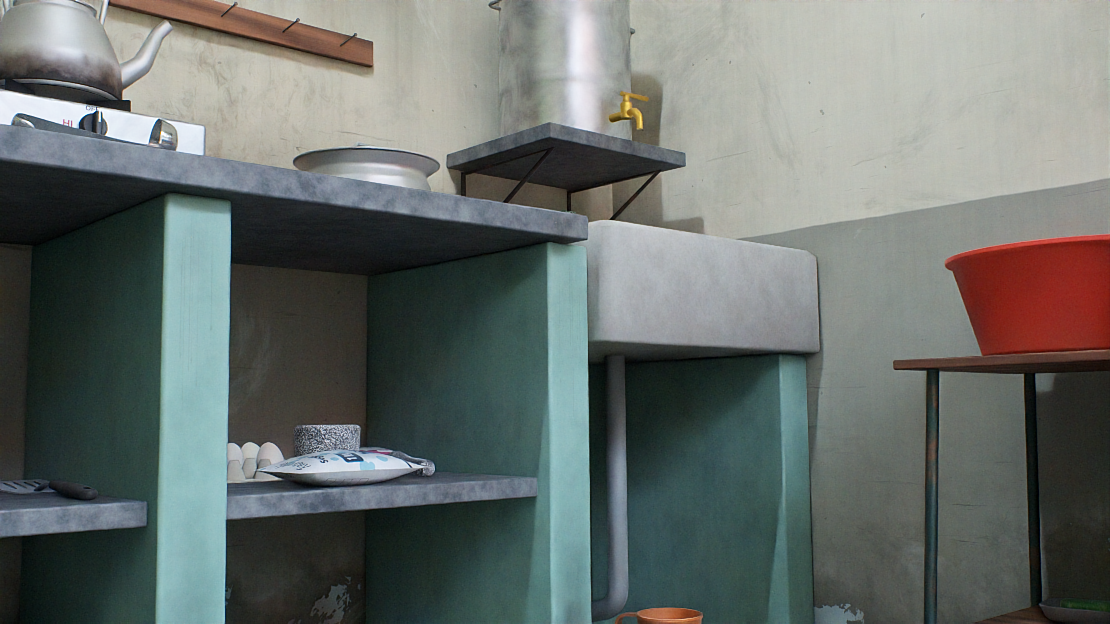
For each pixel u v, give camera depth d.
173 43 1.868
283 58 2.008
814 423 2.104
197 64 1.895
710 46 2.356
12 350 1.660
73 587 1.458
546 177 2.333
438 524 1.869
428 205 1.491
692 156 2.378
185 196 1.302
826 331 2.094
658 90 2.467
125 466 1.338
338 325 2.043
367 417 2.060
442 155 2.237
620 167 2.245
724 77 2.321
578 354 1.713
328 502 1.432
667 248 1.813
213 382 1.307
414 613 1.910
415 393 1.943
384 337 2.030
